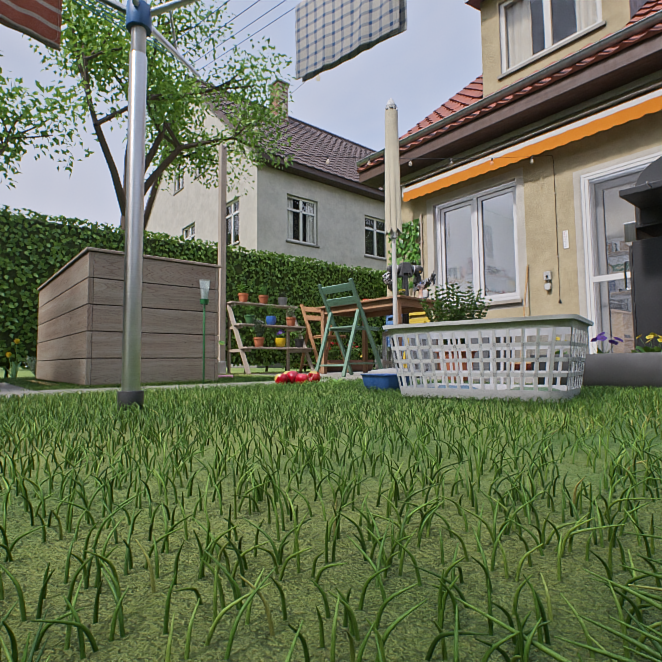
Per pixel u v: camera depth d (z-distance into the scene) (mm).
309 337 5562
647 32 4416
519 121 5670
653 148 4731
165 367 2841
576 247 5275
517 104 5473
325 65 1796
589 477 488
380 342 7553
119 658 195
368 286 7425
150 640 207
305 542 319
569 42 6140
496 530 338
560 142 5270
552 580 260
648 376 1823
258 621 222
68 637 202
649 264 2125
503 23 6978
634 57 4541
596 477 488
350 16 1739
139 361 1278
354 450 651
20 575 273
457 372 1481
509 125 5764
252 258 6093
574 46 6116
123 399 1240
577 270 5256
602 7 5867
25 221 4482
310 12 1861
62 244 4708
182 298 2938
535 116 5557
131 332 1264
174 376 2874
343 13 1756
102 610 233
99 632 214
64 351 3030
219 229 5264
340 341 4435
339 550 305
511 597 242
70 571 277
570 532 288
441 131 6261
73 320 2851
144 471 535
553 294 5454
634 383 1861
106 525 349
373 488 454
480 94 7415
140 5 1326
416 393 1572
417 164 6876
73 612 198
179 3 1366
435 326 1512
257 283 6152
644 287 2137
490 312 6079
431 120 8029
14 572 277
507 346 1383
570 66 5041
